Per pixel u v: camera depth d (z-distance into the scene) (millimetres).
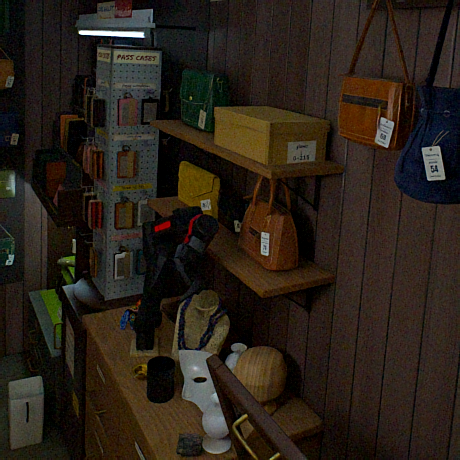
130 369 1648
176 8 2290
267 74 1692
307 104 1516
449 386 1112
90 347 1902
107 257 2190
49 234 3068
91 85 2717
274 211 1440
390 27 1237
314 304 1503
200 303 1631
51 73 3031
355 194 1350
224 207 1728
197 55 2123
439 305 1130
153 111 2156
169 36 2367
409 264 1200
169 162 2394
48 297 3022
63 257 3125
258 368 1436
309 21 1500
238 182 1864
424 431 1171
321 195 1467
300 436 1427
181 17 2246
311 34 1495
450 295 1106
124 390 1548
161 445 1346
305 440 1456
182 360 1561
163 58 2433
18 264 3091
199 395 1517
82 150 2411
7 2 2436
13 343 3147
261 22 1717
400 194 1221
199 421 1440
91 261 2205
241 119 1420
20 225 3064
